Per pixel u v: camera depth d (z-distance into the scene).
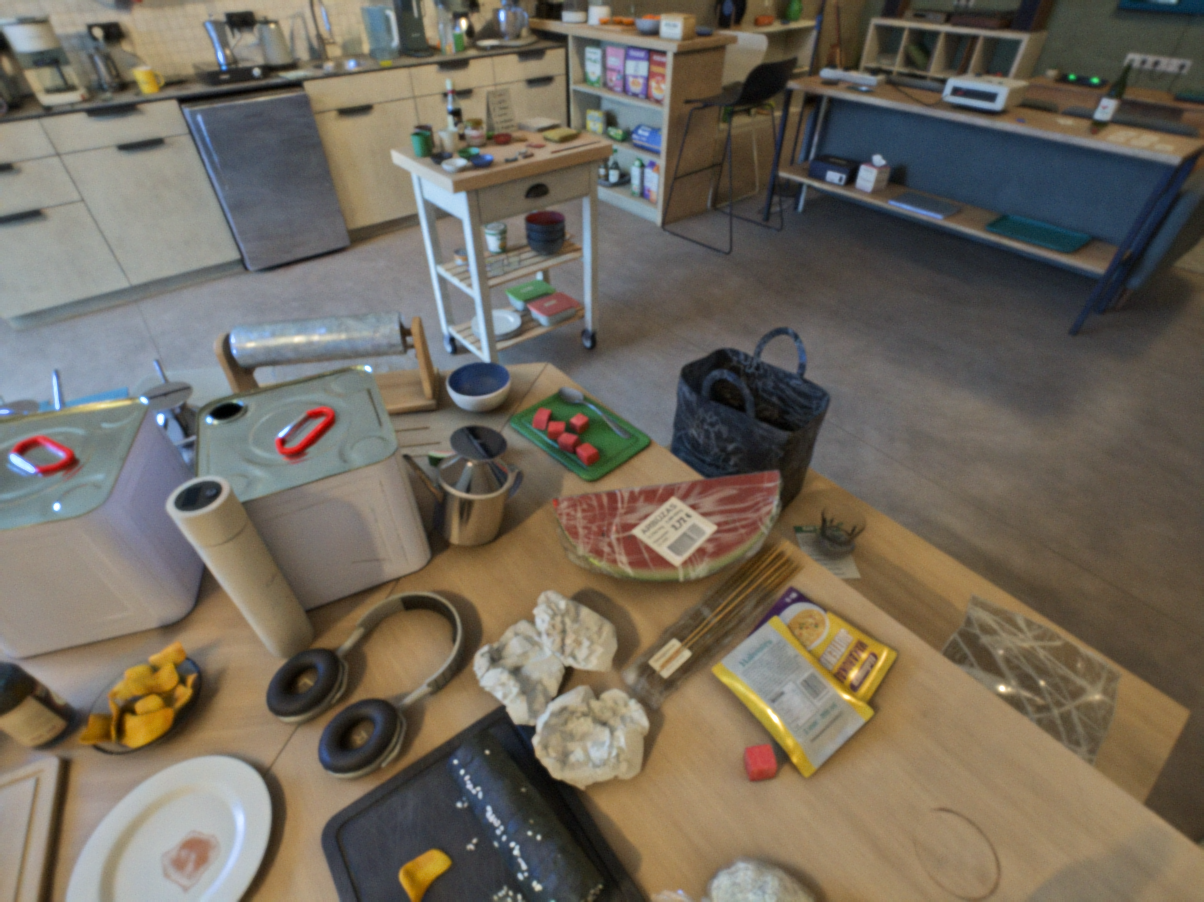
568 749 0.681
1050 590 1.747
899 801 0.646
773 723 0.690
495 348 2.357
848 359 2.676
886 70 6.282
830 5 5.890
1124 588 1.749
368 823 0.627
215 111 2.845
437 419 1.154
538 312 2.523
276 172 3.138
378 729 0.669
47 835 0.617
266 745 0.696
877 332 2.850
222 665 0.772
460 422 1.146
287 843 0.621
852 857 0.608
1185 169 2.506
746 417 1.219
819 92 3.266
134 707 0.701
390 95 3.349
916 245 3.611
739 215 3.998
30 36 2.487
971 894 0.583
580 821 0.627
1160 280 3.246
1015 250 3.184
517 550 0.911
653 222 3.915
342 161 3.374
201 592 0.858
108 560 0.719
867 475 2.116
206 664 0.774
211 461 0.736
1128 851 0.608
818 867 0.602
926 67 5.673
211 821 0.630
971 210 3.164
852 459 2.180
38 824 0.624
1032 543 1.879
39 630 0.761
